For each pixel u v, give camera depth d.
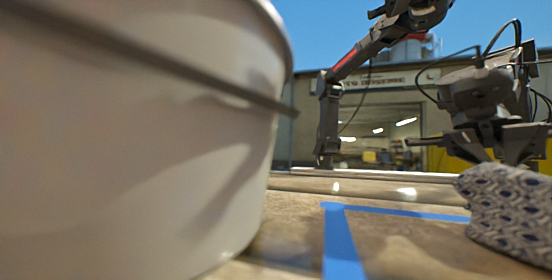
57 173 0.072
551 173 1.407
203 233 0.104
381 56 7.348
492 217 0.151
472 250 0.148
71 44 0.069
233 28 0.102
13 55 0.066
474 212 0.167
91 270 0.079
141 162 0.082
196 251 0.102
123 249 0.083
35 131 0.069
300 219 0.209
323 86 0.570
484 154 0.195
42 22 0.052
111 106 0.076
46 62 0.068
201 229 0.103
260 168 0.144
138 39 0.077
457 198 0.322
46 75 0.068
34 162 0.070
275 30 0.134
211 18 0.093
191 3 0.086
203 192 0.101
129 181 0.081
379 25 0.383
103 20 0.072
